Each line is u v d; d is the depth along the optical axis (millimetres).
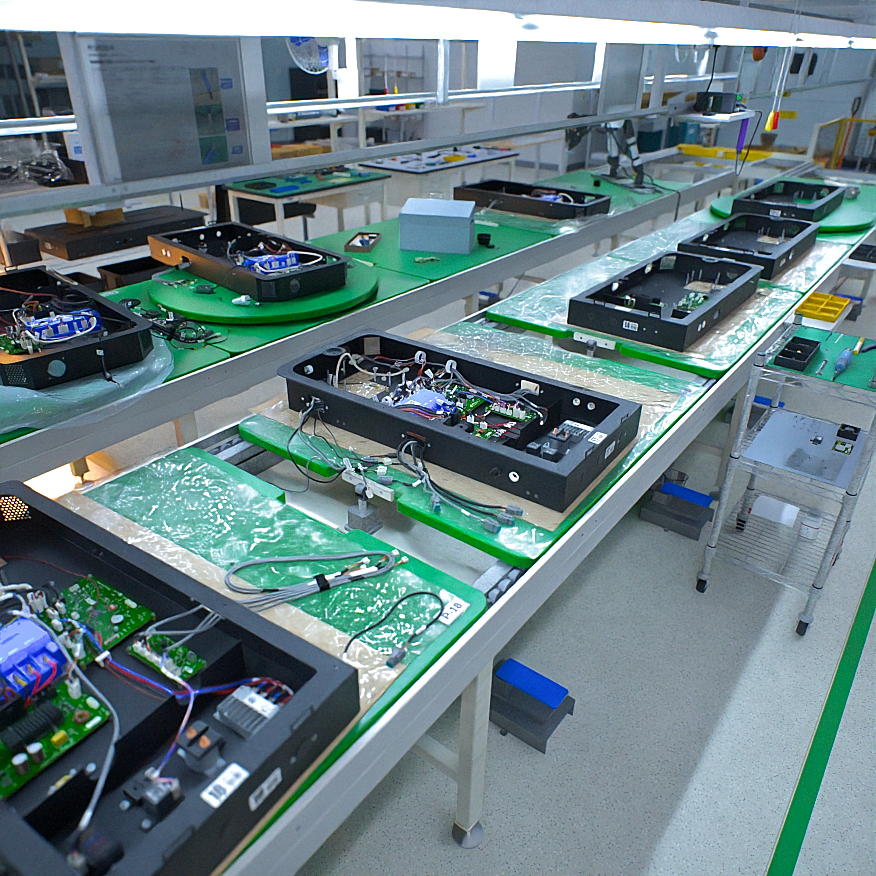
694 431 2164
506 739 2016
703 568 2496
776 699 2155
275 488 1681
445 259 3465
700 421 2186
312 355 2125
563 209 4211
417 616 1315
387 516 2950
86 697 1120
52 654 1161
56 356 2026
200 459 1790
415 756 1963
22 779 995
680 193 5180
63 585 1363
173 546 1477
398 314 3002
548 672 2233
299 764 1004
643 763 1956
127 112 1211
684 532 2859
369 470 1744
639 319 2501
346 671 1063
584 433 1863
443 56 3478
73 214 4113
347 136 13204
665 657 2295
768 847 1756
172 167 1308
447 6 1209
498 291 5388
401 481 1716
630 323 2528
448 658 1234
